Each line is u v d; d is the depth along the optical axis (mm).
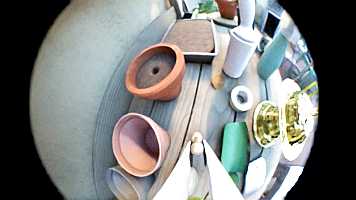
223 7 167
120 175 133
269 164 81
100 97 173
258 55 165
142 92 112
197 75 207
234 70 147
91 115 152
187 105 192
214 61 204
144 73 150
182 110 192
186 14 282
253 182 72
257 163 94
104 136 161
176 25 249
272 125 85
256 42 74
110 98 170
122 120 129
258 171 81
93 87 148
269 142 94
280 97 55
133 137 161
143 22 218
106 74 175
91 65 127
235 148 130
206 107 179
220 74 189
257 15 724
